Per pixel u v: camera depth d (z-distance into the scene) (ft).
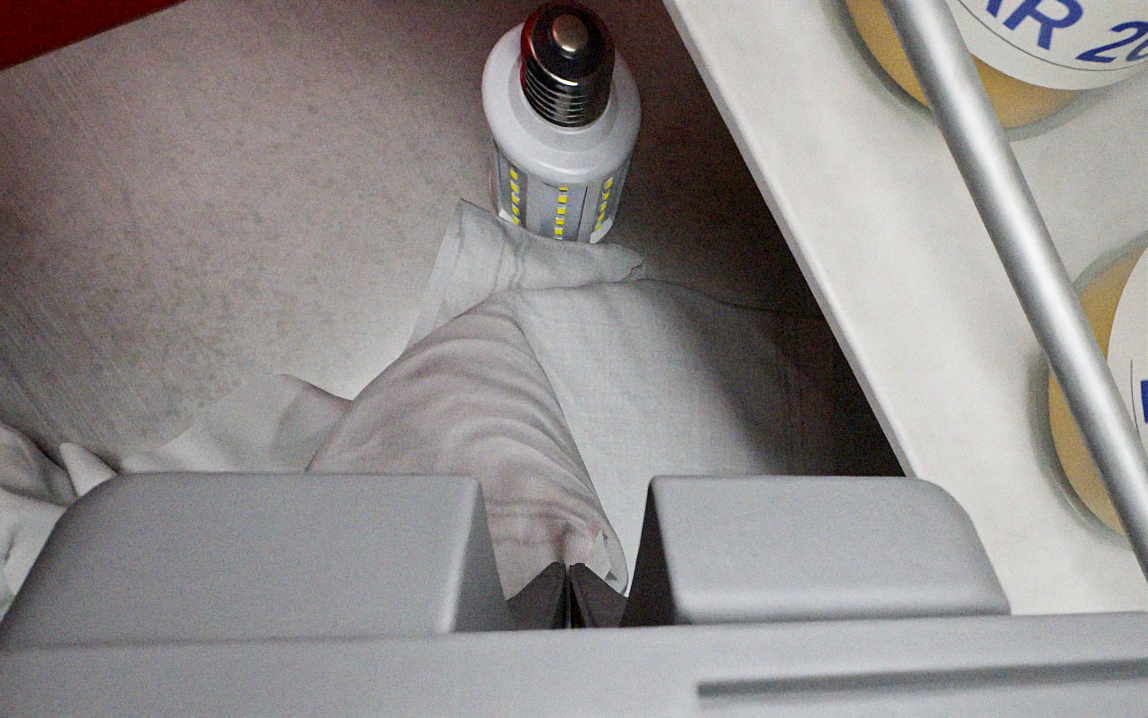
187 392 0.937
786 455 1.112
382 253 0.984
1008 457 0.471
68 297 0.901
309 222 0.960
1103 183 0.478
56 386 0.902
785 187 0.425
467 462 0.610
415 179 0.989
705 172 1.085
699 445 1.044
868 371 0.446
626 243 1.062
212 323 0.939
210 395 0.943
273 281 0.954
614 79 0.802
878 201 0.440
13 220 0.883
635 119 0.811
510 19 1.007
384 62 0.972
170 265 0.925
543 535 0.532
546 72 0.698
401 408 0.706
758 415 1.096
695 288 1.090
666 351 1.012
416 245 0.994
